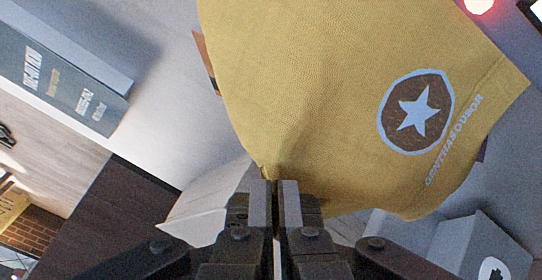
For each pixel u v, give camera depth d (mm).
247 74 149
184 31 258
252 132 153
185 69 291
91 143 2980
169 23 256
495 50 183
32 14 291
